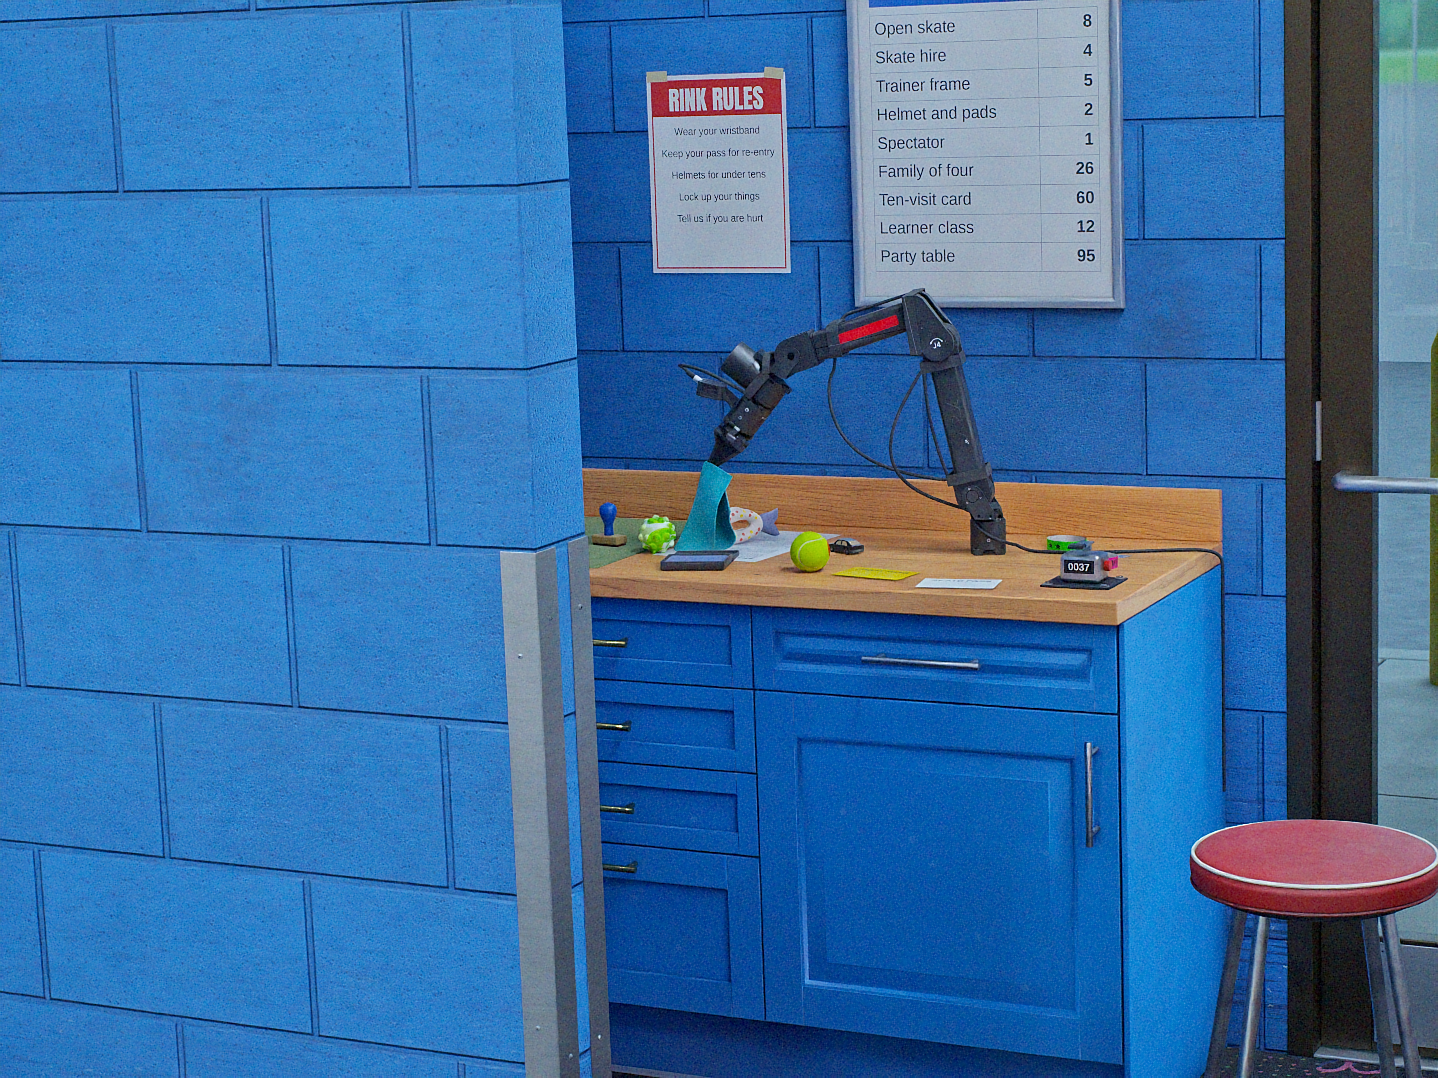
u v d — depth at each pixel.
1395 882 3.868
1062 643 4.544
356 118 3.259
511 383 3.227
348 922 3.448
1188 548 4.877
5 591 3.595
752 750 4.818
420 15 3.200
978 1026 4.719
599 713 4.946
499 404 3.238
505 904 3.345
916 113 5.084
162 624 3.496
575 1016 3.376
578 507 3.336
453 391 3.262
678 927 4.947
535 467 3.242
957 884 4.695
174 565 3.474
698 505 5.034
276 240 3.333
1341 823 4.125
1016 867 4.644
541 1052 3.355
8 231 3.501
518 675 3.284
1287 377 4.877
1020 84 4.992
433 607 3.321
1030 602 4.527
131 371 3.454
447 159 3.215
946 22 5.032
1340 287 4.851
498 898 3.348
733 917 4.887
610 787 4.961
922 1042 4.842
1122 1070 4.691
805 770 4.790
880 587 4.659
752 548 5.067
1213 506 4.953
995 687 4.607
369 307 3.292
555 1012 3.338
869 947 4.784
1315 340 4.872
